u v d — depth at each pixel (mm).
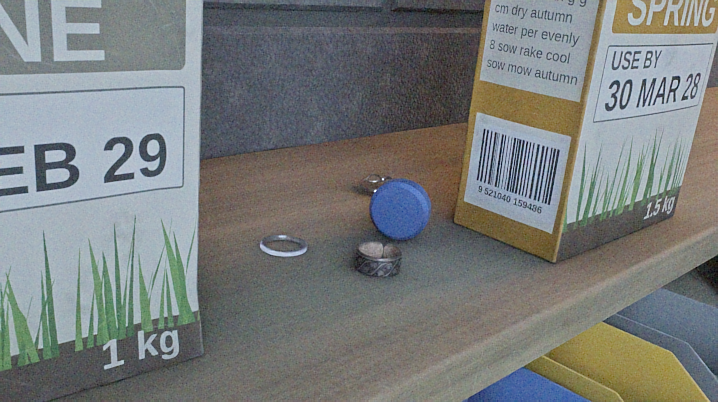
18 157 175
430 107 594
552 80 318
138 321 213
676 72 355
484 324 270
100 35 179
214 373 223
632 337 688
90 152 187
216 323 252
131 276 207
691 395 656
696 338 786
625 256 351
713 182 504
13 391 194
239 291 277
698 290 1005
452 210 394
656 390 679
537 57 321
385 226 340
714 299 981
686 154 402
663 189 394
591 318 317
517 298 294
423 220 334
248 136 471
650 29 322
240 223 346
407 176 448
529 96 328
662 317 808
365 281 297
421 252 332
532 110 328
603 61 306
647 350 679
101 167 190
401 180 336
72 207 188
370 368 234
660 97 351
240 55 447
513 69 332
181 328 222
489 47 341
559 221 327
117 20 181
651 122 353
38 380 197
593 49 301
